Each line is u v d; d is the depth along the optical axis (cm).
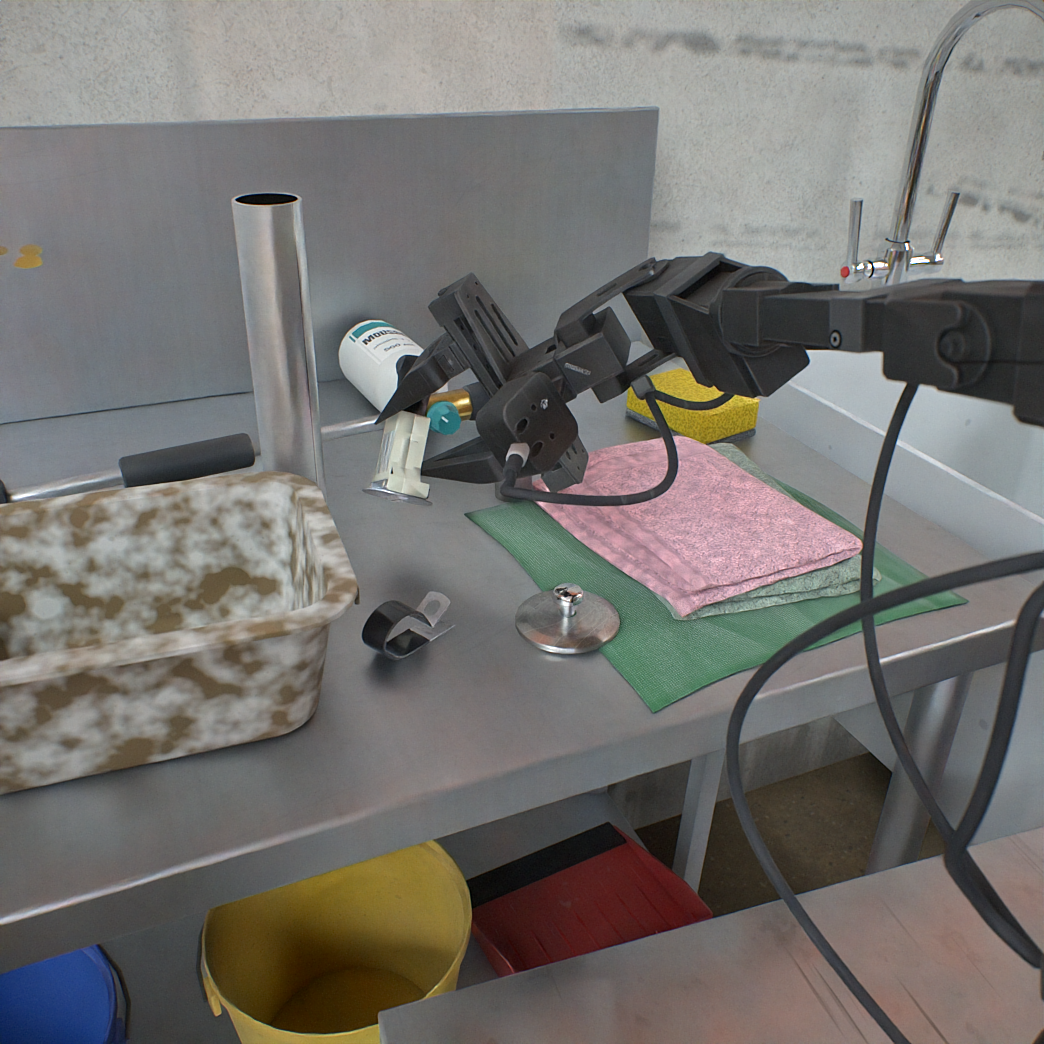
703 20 104.7
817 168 118.9
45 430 89.8
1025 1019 56.2
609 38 101.5
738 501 74.0
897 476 89.9
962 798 91.9
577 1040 54.5
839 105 116.1
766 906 62.6
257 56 89.2
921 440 128.7
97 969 92.2
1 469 82.8
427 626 64.5
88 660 46.0
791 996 57.1
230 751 53.9
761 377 53.2
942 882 64.6
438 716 56.8
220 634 48.0
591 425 93.5
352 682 59.3
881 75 116.6
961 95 122.6
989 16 118.9
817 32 110.7
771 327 47.0
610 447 81.8
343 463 85.2
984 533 82.0
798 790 171.6
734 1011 56.2
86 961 93.6
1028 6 99.0
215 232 90.6
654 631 64.3
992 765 31.8
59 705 48.1
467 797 52.7
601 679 60.1
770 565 66.3
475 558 72.0
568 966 58.5
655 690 59.0
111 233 87.1
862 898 63.3
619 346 61.1
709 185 114.0
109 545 60.4
